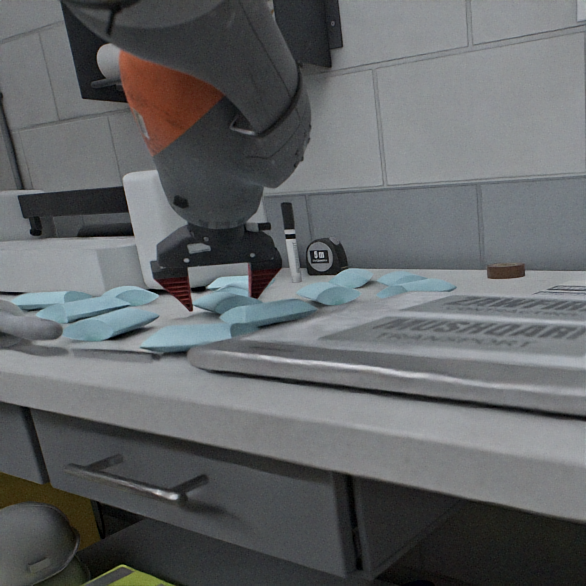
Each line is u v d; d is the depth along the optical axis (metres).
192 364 0.533
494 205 1.125
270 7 1.133
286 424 0.420
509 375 0.401
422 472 0.374
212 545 1.670
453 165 1.141
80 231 1.468
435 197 1.177
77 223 1.735
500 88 1.059
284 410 0.426
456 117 1.112
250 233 0.761
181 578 1.528
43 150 1.715
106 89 1.426
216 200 0.653
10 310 0.688
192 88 0.554
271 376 0.512
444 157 1.145
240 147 0.589
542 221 1.090
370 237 1.275
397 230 1.239
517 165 1.083
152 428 0.498
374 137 1.204
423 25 1.093
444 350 0.471
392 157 1.197
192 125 0.569
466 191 1.143
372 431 0.385
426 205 1.192
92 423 0.648
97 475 0.589
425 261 1.228
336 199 1.289
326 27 1.181
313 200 1.318
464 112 1.102
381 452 0.386
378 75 1.162
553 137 1.040
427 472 0.373
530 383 0.385
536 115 1.043
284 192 1.349
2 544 1.322
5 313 0.674
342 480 0.509
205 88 0.557
